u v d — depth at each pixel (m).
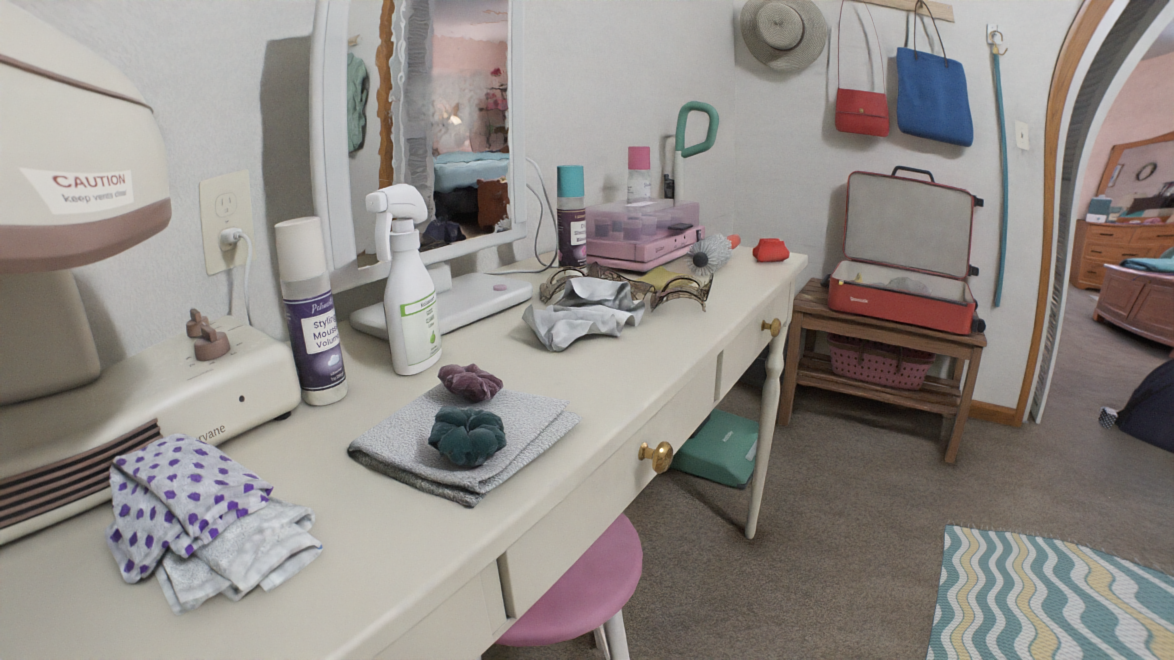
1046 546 1.039
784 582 1.200
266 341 0.463
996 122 1.452
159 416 0.341
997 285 1.644
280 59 0.575
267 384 0.444
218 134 0.528
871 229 1.832
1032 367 1.628
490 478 0.379
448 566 0.309
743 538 1.369
